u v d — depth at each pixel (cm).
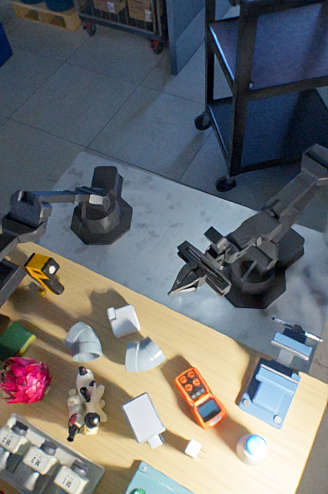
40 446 86.9
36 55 314.8
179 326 103.1
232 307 119.2
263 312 117.7
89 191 123.2
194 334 101.7
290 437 88.6
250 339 114.1
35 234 97.5
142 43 311.8
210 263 89.9
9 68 309.4
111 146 260.7
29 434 92.7
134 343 95.7
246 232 94.8
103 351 101.4
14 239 95.6
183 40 276.0
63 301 109.1
